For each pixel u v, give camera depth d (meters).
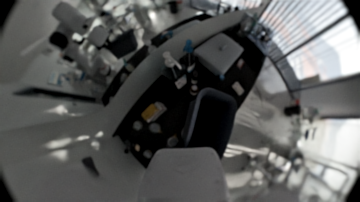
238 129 1.226
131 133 0.543
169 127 0.511
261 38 0.450
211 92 0.189
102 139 0.387
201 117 0.318
